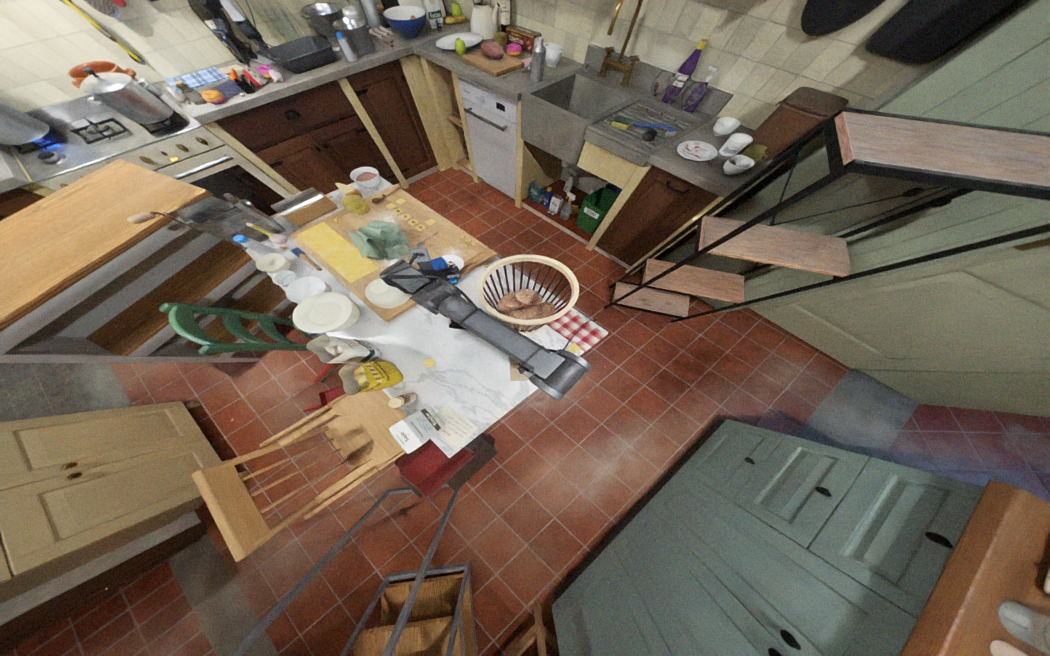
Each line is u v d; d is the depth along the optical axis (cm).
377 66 135.9
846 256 81.0
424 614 105.7
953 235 74.0
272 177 148.8
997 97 54.5
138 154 110.9
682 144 99.9
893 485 71.3
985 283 89.6
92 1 95.8
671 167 98.9
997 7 58.3
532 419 141.5
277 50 123.9
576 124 110.6
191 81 120.9
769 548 76.5
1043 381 101.1
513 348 28.7
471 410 65.9
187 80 121.2
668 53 104.0
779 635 60.9
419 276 34.1
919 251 81.4
